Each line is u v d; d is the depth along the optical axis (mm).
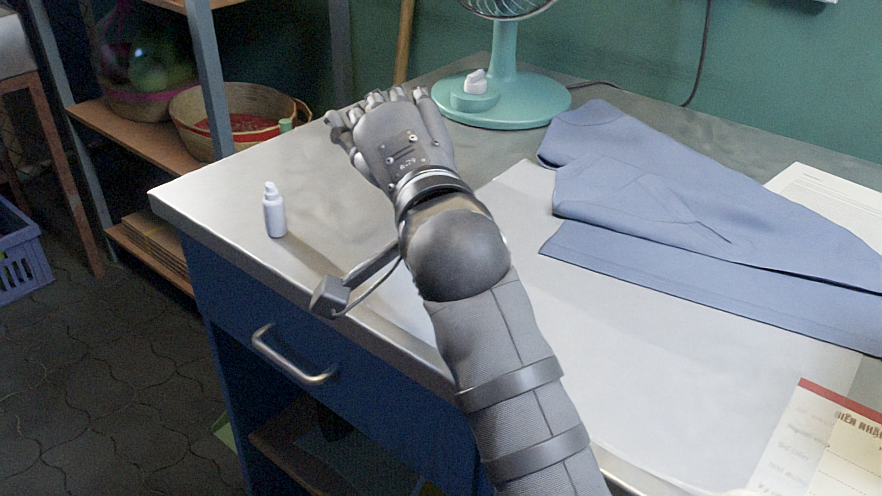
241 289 745
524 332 425
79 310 1791
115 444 1432
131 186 2340
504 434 409
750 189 766
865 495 442
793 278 640
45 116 1620
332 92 1552
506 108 916
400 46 1262
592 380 531
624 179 770
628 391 522
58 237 2075
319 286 495
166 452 1418
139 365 1627
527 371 413
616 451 474
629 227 694
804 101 902
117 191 2311
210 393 1557
